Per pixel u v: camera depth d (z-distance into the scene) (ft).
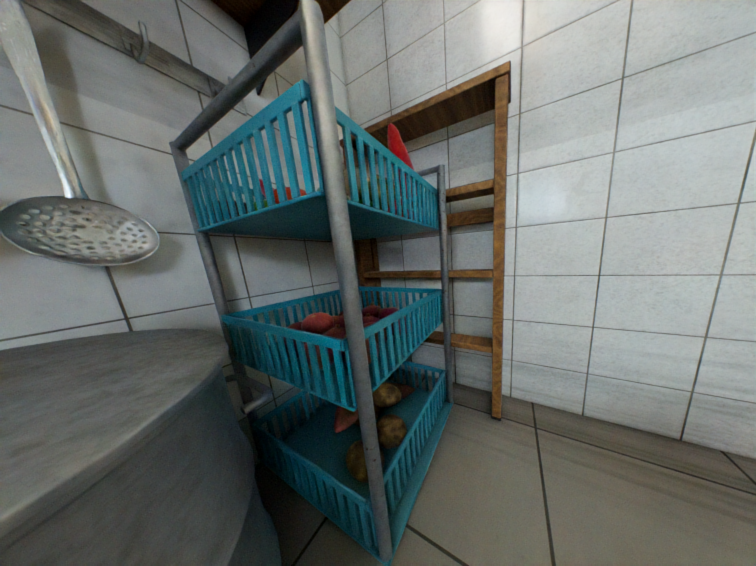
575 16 1.196
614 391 1.499
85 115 0.794
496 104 1.197
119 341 0.584
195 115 1.065
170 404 0.319
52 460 0.228
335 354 0.637
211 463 0.412
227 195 0.741
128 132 0.883
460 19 1.456
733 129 1.028
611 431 1.481
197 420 0.393
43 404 0.308
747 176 1.038
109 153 0.843
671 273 1.236
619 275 1.350
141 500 0.288
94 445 0.247
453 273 1.545
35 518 0.200
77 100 0.778
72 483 0.215
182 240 1.036
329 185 0.502
